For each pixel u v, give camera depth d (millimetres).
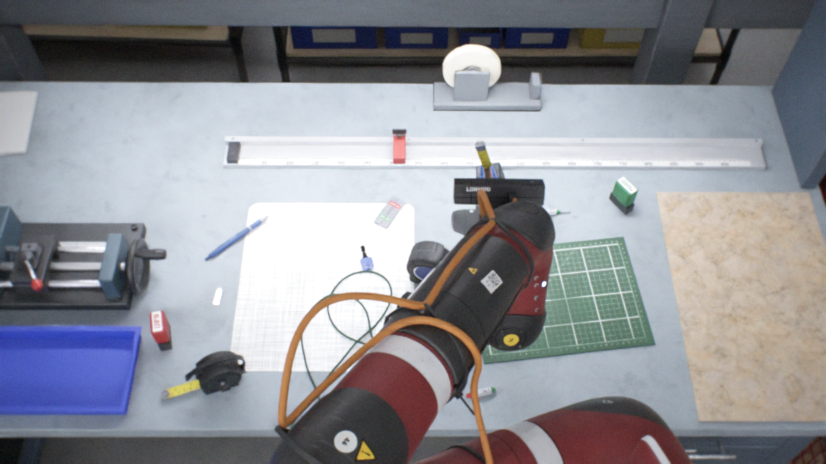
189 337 1473
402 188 1653
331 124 1738
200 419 1393
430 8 1928
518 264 900
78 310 1499
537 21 1956
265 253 1566
